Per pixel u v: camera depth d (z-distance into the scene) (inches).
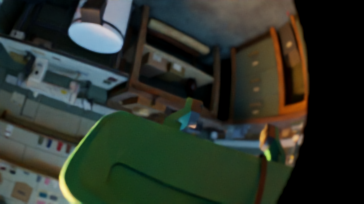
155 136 3.85
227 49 58.54
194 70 58.65
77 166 3.41
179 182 2.75
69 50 73.94
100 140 4.05
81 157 3.61
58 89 56.76
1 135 64.41
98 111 69.32
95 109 69.33
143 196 2.84
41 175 58.62
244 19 38.52
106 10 36.65
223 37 53.52
